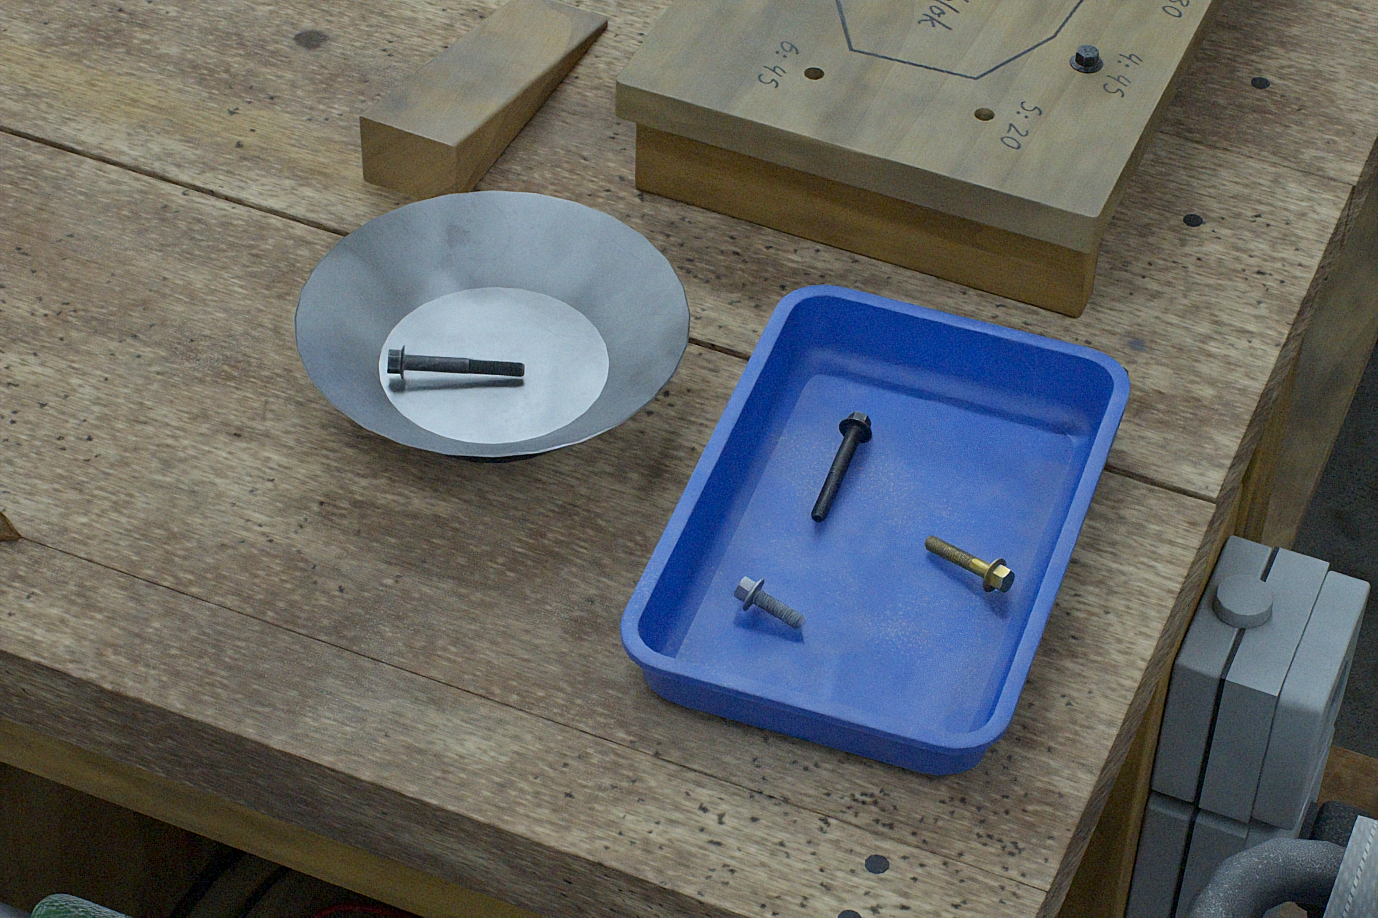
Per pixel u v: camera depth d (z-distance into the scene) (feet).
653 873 3.426
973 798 3.512
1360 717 7.310
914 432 3.917
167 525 3.780
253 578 3.722
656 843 3.455
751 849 3.453
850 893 3.414
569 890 3.490
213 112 4.343
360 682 3.610
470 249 4.026
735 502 3.813
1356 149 4.350
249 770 3.588
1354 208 4.368
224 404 3.931
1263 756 3.942
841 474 3.824
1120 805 4.021
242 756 3.576
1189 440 3.930
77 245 4.138
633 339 3.921
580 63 4.442
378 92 4.384
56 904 3.813
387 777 3.512
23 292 4.069
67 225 4.165
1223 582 3.960
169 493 3.818
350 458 3.869
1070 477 3.863
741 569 3.743
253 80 4.395
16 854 4.893
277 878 5.610
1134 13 4.214
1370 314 6.779
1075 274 4.033
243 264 4.119
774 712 3.521
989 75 4.110
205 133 4.310
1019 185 3.951
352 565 3.741
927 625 3.686
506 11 4.478
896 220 4.095
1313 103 4.421
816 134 4.013
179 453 3.867
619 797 3.500
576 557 3.760
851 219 4.125
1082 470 3.853
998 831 3.480
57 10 4.498
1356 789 4.686
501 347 3.946
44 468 3.843
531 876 3.501
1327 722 4.074
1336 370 6.649
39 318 4.035
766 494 3.833
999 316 4.086
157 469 3.846
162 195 4.214
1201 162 4.321
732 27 4.169
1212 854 4.100
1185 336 4.067
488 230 4.030
